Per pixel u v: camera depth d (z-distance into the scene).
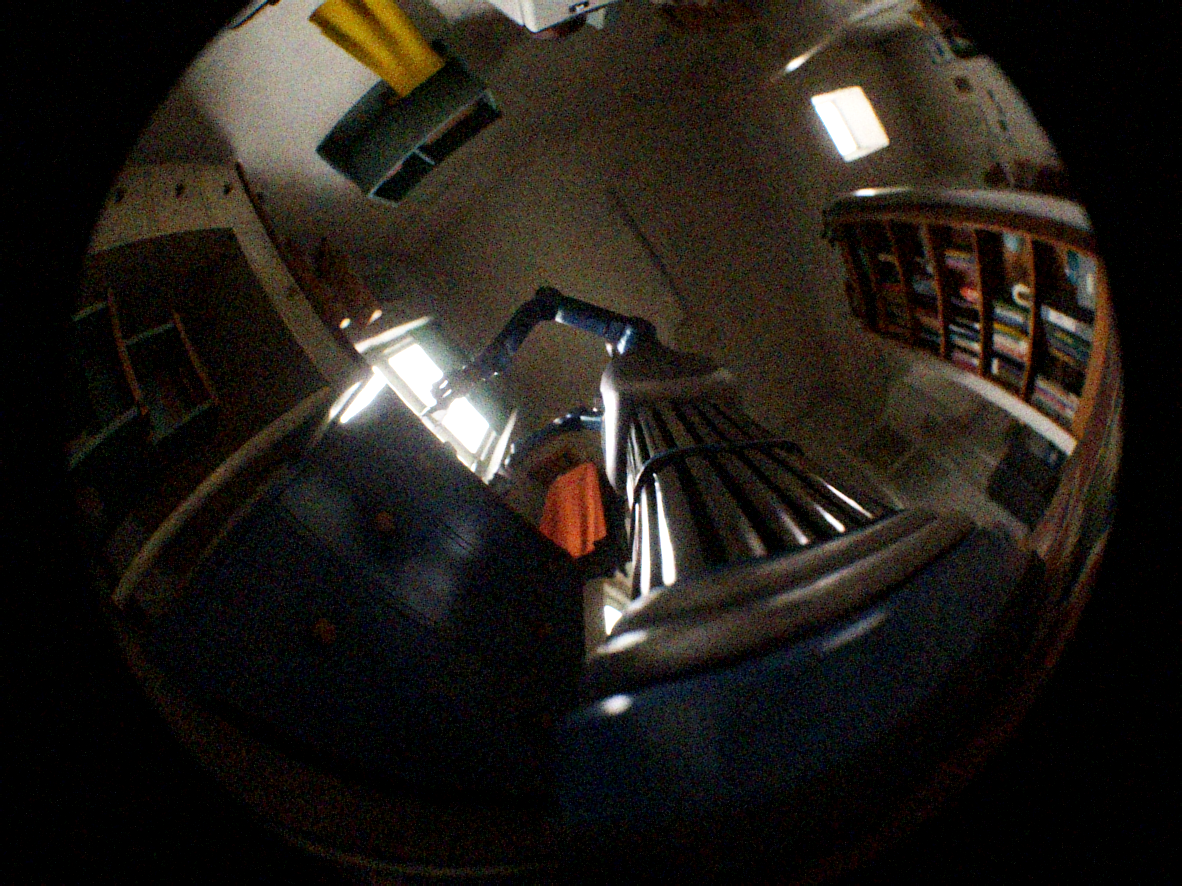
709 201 2.176
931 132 1.227
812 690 0.080
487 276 2.375
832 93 1.488
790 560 0.191
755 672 0.101
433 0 0.266
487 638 0.494
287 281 0.470
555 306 0.998
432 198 1.620
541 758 0.346
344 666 0.240
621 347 1.017
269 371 0.478
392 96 0.597
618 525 1.386
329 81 0.337
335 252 1.056
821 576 0.156
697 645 0.136
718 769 0.061
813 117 1.689
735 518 0.284
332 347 0.553
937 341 1.126
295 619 0.224
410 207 1.517
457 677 0.378
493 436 2.119
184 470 0.287
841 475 2.336
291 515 0.310
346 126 0.572
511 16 0.329
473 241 2.235
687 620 0.154
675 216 2.237
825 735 0.057
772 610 0.142
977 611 0.061
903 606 0.098
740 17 0.634
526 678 0.490
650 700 0.105
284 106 0.284
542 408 2.885
